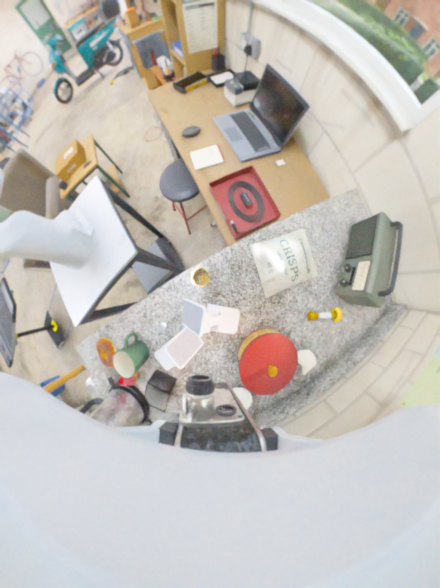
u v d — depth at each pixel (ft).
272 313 1.393
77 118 3.826
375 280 0.896
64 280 1.250
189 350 1.215
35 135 3.711
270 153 1.785
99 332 1.387
